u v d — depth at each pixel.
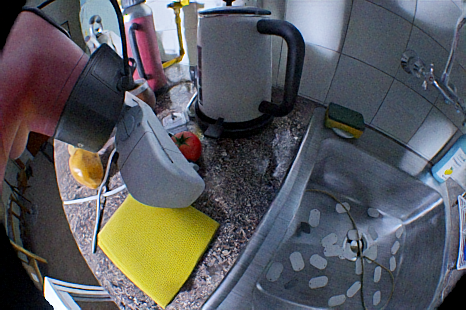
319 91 0.390
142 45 0.286
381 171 0.277
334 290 0.204
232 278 0.138
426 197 0.211
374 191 0.315
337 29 0.261
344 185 0.363
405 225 0.274
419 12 0.103
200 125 0.312
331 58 0.315
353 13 0.215
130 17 0.222
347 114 0.315
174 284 0.118
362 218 0.329
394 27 0.174
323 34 0.288
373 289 0.171
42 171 0.892
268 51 0.230
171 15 0.446
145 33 0.273
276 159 0.270
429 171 0.227
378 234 0.285
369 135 0.317
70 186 0.186
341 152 0.317
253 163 0.263
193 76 0.283
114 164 0.242
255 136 0.306
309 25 0.290
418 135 0.264
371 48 0.242
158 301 0.092
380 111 0.315
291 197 0.219
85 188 0.194
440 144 0.214
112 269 0.113
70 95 0.064
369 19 0.202
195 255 0.151
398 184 0.260
